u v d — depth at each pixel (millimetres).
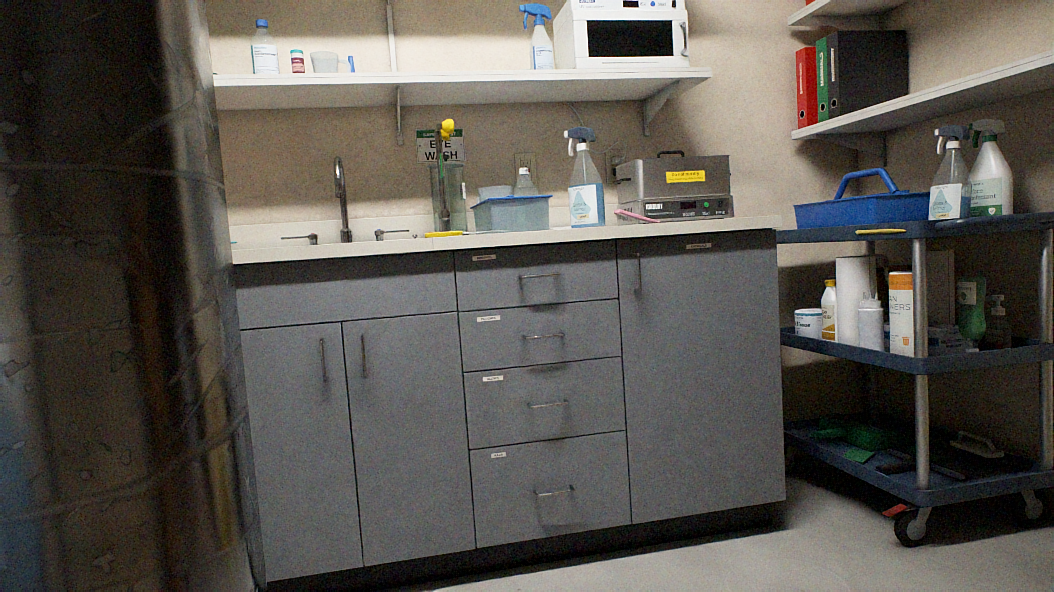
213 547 52
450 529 1659
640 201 1893
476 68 2165
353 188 2113
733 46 2339
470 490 1662
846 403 2533
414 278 1597
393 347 1599
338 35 2072
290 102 1968
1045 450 1765
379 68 2103
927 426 1678
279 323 1542
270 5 2026
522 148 2213
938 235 1632
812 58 2298
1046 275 1724
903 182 2264
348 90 1875
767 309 1793
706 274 1750
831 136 2289
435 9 2126
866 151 2320
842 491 2139
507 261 1640
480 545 1677
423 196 2159
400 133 2119
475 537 1689
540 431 1688
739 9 2334
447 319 1620
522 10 1957
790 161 2415
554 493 1668
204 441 51
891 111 1912
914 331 1672
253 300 1527
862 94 2156
